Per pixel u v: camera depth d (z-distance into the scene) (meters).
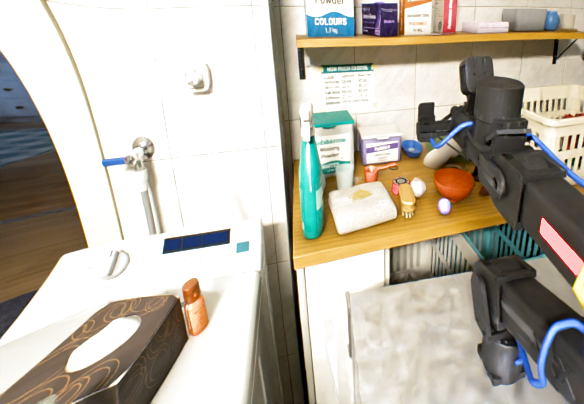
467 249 1.048
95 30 0.728
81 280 0.657
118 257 0.670
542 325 0.317
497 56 1.314
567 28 1.199
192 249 0.716
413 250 1.362
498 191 0.371
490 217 0.846
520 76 1.371
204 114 0.840
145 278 0.668
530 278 0.398
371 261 0.782
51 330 0.598
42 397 0.423
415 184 0.912
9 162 3.430
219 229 0.751
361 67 1.154
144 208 0.802
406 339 0.489
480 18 1.251
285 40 1.060
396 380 0.433
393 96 1.220
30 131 4.236
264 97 0.874
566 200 0.305
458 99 1.308
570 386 0.279
